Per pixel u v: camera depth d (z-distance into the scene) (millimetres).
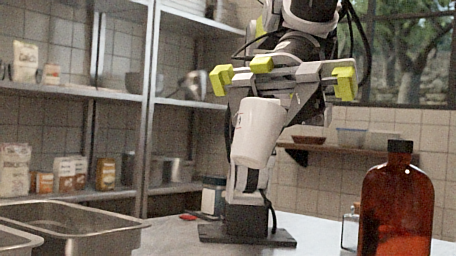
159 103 3010
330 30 623
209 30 3481
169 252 867
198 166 3992
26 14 2810
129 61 3408
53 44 2951
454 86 3040
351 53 734
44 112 2933
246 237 977
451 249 1042
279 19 702
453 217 2905
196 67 3901
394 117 3115
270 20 690
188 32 3617
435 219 2961
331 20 624
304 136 3165
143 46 2862
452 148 2919
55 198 2454
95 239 695
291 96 593
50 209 905
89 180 3179
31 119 2870
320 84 551
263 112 519
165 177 3381
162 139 3699
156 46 2914
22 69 2374
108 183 2806
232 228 982
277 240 969
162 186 3125
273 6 662
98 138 3246
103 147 3281
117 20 3307
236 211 981
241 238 965
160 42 3624
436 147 2969
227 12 3558
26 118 2846
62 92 2447
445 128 2943
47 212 905
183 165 3374
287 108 639
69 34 3031
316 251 944
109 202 3349
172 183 3303
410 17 3204
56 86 2421
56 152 3011
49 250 686
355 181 3246
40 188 2490
